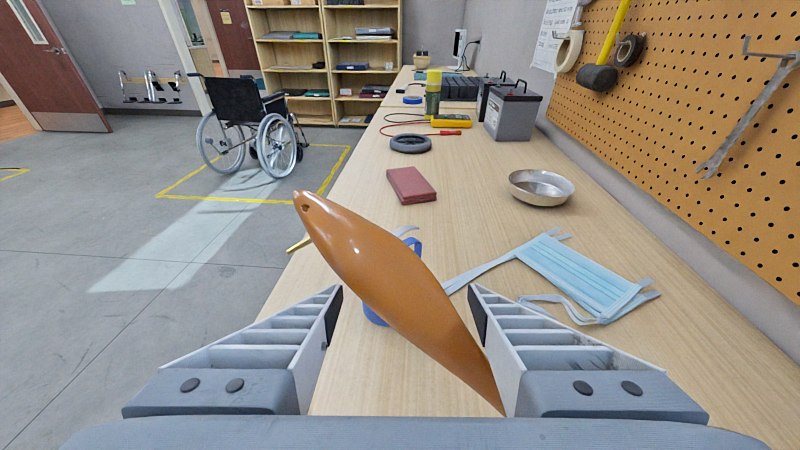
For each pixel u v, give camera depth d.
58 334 1.384
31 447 1.013
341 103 4.305
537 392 0.073
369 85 4.065
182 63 4.270
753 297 0.406
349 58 4.041
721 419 0.303
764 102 0.372
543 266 0.483
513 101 0.960
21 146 3.539
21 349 1.319
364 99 3.914
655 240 0.559
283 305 0.426
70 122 3.923
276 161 3.169
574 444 0.053
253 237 2.025
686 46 0.505
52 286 1.639
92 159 3.201
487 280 0.469
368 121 4.119
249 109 2.480
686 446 0.053
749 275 0.412
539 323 0.107
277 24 3.874
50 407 1.119
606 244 0.548
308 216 0.138
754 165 0.393
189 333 1.390
